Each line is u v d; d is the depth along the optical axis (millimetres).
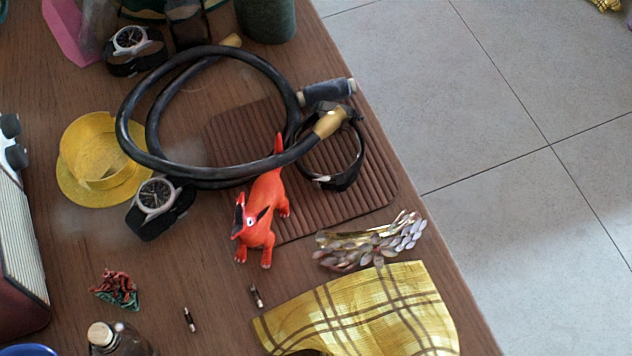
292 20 643
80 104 632
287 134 585
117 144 602
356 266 537
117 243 555
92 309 525
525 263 1368
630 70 1619
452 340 495
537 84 1604
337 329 496
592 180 1462
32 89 645
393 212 561
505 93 1593
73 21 686
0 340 494
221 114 613
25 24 692
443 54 1662
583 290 1331
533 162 1492
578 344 1273
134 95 608
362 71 1642
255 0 605
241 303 525
